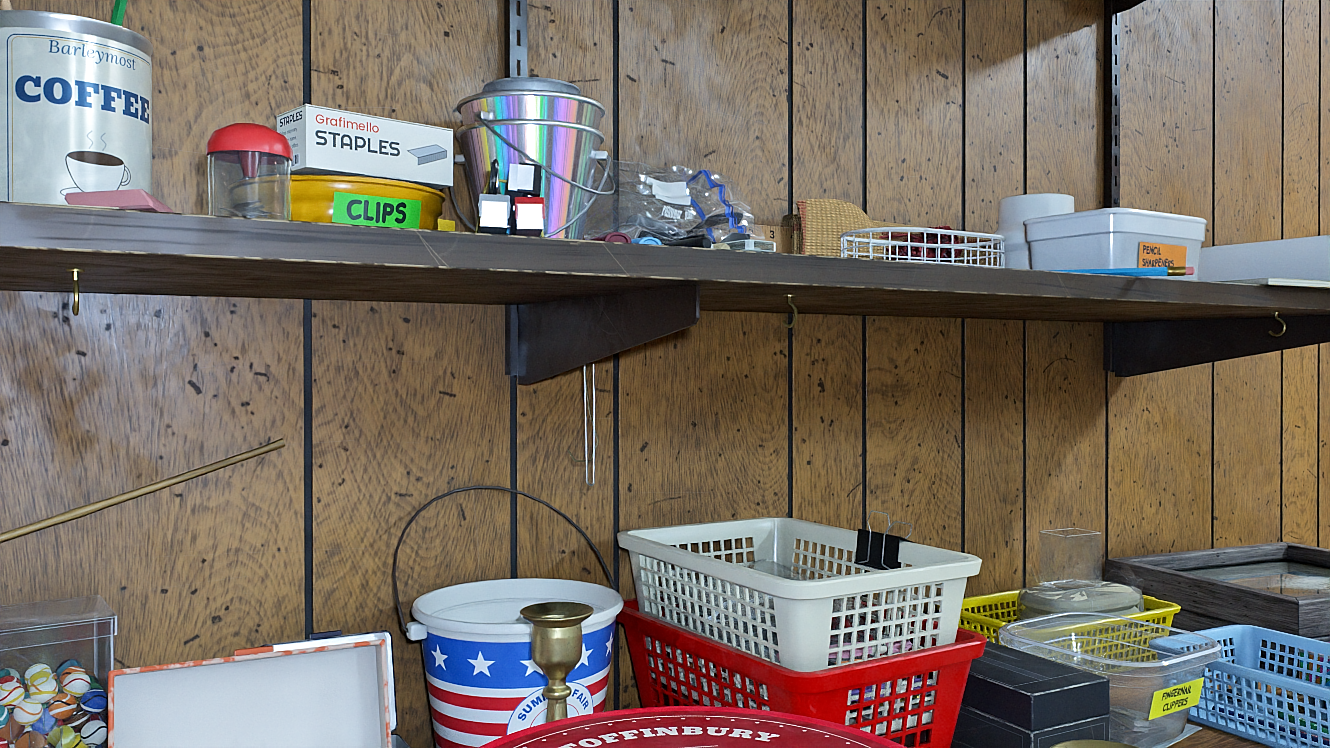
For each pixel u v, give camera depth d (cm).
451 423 89.5
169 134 78.0
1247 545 142.8
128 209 52.8
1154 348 129.2
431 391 88.5
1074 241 94.7
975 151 122.2
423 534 88.3
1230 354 121.1
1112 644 111.2
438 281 64.3
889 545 88.5
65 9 74.5
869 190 113.8
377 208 63.9
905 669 76.1
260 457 81.5
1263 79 153.1
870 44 113.7
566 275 60.0
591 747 52.2
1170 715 99.3
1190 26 143.8
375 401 86.1
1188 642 95.6
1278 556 142.7
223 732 67.5
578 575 95.8
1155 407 140.3
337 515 84.6
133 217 47.8
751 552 105.9
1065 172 130.5
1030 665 88.4
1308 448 160.1
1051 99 129.1
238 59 80.5
